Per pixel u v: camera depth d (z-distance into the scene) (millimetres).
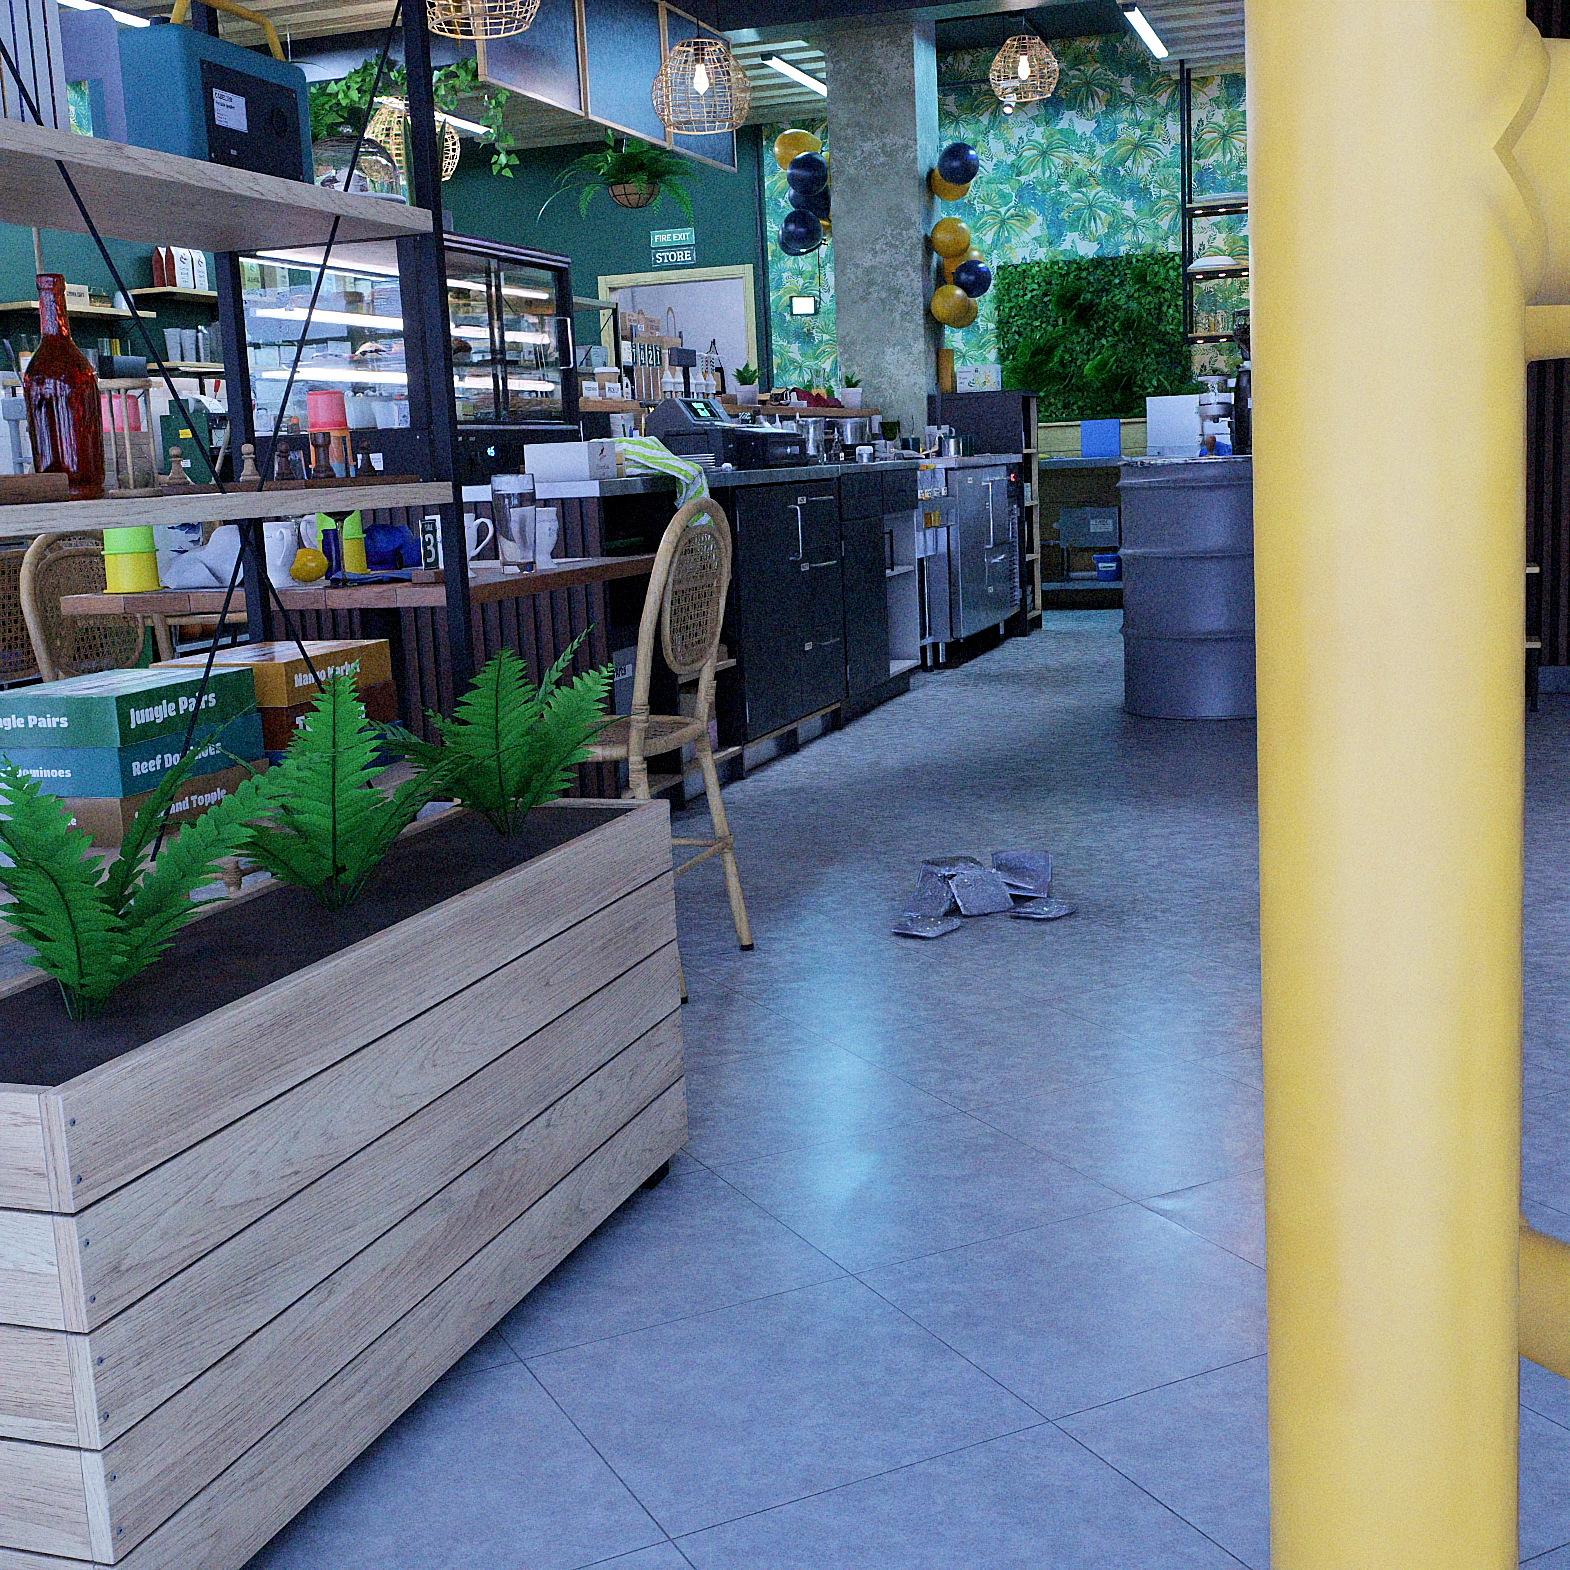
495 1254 2057
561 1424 1898
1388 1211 589
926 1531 1679
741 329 15663
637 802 2512
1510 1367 611
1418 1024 577
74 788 2070
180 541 3499
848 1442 1837
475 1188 2012
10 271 8943
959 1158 2561
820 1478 1775
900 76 9262
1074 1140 2608
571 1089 2246
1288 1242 615
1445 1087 581
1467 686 563
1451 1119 583
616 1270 2256
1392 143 537
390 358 4822
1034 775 5522
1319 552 566
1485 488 556
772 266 12137
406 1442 1877
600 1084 2315
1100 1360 1978
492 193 12645
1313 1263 606
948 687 7673
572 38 6854
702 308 15736
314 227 2405
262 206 2201
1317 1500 619
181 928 1951
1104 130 11364
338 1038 1756
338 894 2009
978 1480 1758
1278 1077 611
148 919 1536
